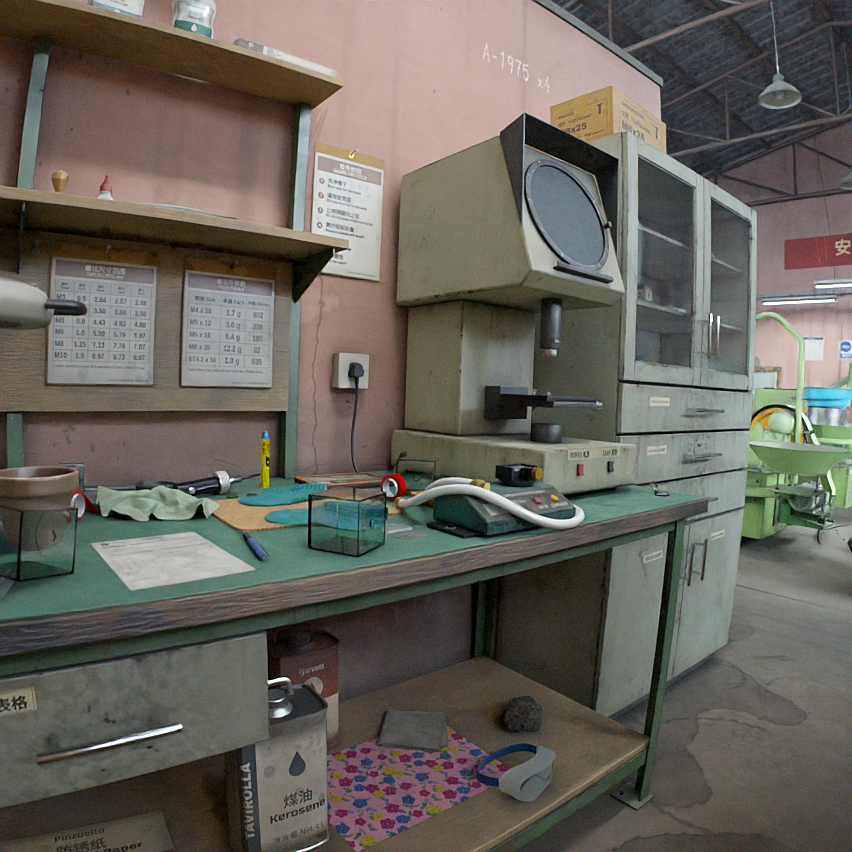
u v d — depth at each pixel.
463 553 0.817
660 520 1.148
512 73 1.759
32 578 0.562
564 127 1.690
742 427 2.012
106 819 0.968
